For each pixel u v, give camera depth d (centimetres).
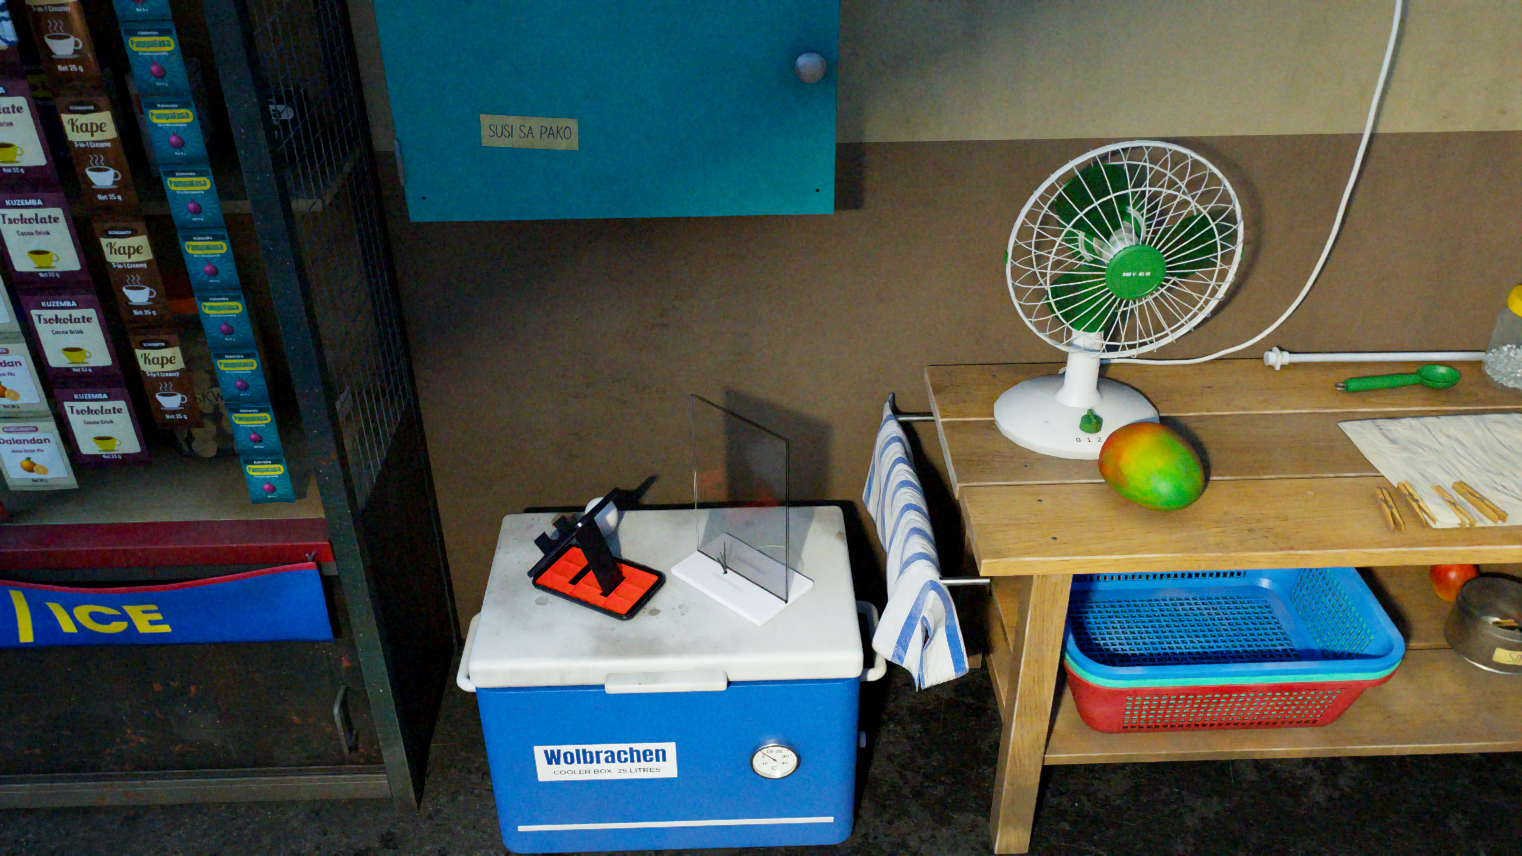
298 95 141.1
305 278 127.7
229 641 149.3
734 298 166.0
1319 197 160.7
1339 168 158.6
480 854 161.8
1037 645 141.8
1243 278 166.6
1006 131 154.8
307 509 147.9
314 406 133.3
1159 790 169.7
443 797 169.7
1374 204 161.4
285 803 169.1
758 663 144.4
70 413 137.2
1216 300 137.7
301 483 152.5
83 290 129.7
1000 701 165.7
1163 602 173.5
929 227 161.3
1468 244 164.9
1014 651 146.6
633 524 165.6
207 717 160.4
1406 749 155.2
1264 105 153.9
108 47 145.2
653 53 125.6
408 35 123.9
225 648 154.3
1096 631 168.7
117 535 144.0
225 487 151.9
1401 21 148.9
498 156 130.8
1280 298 168.4
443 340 168.0
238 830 165.3
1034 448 150.0
